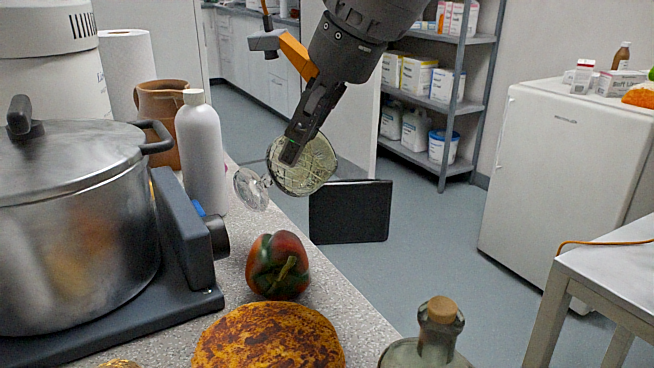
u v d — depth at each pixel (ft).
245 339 1.331
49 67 2.190
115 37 2.878
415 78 9.098
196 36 4.126
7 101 2.182
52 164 1.283
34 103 2.213
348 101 8.579
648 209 5.239
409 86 9.332
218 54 16.830
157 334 1.505
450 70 8.549
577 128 5.083
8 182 1.198
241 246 1.996
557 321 2.268
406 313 5.773
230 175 2.696
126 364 1.296
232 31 15.038
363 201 6.886
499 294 6.134
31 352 1.347
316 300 1.670
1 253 1.240
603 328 5.558
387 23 1.306
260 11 12.667
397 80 9.781
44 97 2.224
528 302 5.989
